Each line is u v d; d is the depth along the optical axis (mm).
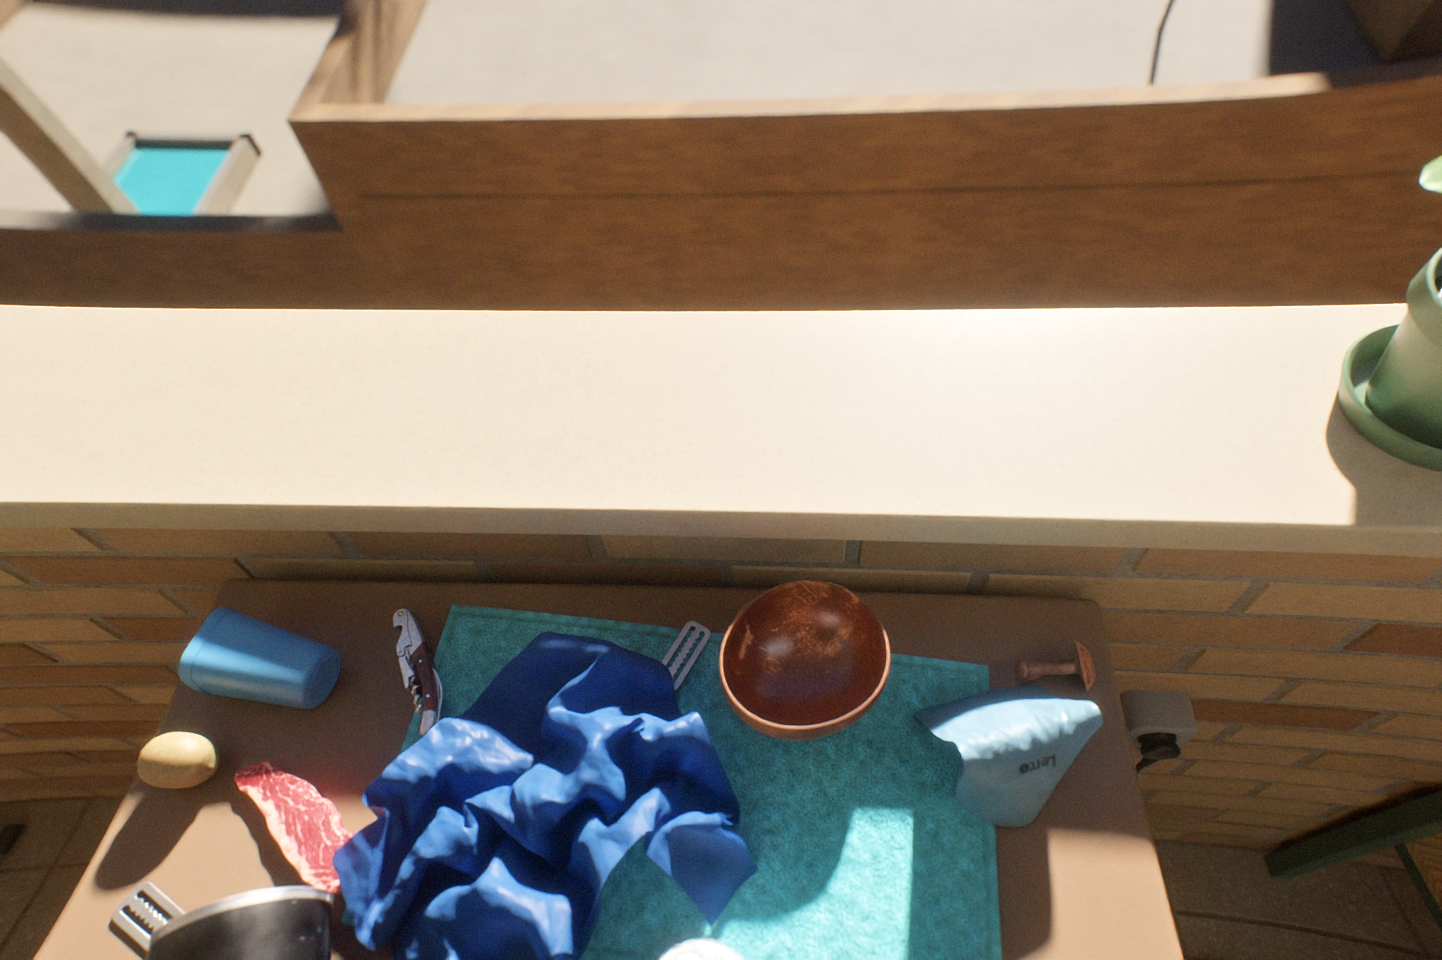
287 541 795
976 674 716
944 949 609
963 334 773
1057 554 736
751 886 637
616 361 781
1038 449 699
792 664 720
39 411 785
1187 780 1193
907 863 640
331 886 647
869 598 764
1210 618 812
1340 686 910
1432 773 1079
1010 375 743
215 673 704
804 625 725
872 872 638
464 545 783
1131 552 730
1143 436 700
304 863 658
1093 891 628
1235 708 978
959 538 691
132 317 848
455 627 768
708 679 726
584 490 702
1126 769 672
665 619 764
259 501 716
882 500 680
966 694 707
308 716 735
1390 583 743
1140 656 887
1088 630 736
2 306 864
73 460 752
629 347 789
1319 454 681
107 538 807
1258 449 687
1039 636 736
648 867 648
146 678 1104
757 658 713
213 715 741
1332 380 720
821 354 770
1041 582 775
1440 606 762
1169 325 764
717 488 696
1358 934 1379
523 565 809
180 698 752
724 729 702
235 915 563
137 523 746
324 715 735
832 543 744
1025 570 766
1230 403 713
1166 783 1210
